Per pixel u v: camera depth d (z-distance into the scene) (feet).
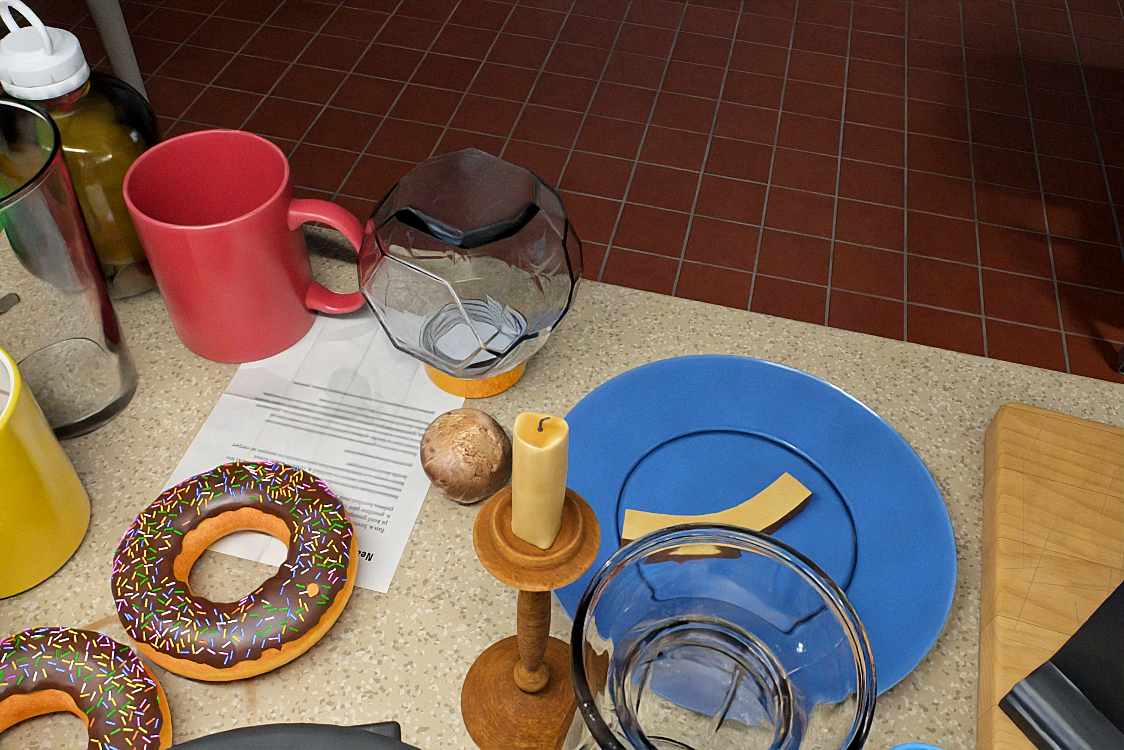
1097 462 1.543
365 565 1.450
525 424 0.858
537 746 1.259
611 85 7.758
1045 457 1.546
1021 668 1.304
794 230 6.638
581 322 1.808
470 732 1.286
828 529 1.494
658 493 1.527
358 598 1.415
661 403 1.628
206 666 1.260
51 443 1.346
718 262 6.389
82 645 1.241
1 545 1.303
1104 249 6.628
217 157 1.668
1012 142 7.439
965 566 1.489
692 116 7.509
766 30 8.432
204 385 1.672
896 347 1.796
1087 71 8.179
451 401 1.668
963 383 1.742
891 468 1.545
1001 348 5.960
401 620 1.394
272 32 8.101
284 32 8.108
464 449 1.465
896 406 1.700
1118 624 1.121
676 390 1.642
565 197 6.785
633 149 7.193
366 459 1.580
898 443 1.565
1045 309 6.207
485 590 1.431
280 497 1.407
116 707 1.200
